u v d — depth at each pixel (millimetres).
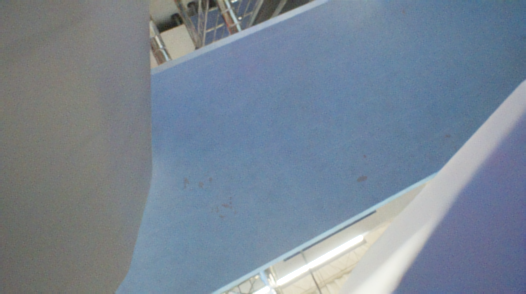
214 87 139
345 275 6893
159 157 136
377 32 151
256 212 144
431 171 159
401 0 153
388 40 153
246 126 142
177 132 137
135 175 74
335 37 148
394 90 154
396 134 155
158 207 137
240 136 142
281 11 791
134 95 62
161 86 135
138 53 60
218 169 141
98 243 63
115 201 62
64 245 53
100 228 61
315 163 148
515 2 164
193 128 138
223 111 140
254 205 144
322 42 147
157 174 136
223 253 142
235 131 141
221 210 142
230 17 565
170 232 138
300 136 147
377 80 152
